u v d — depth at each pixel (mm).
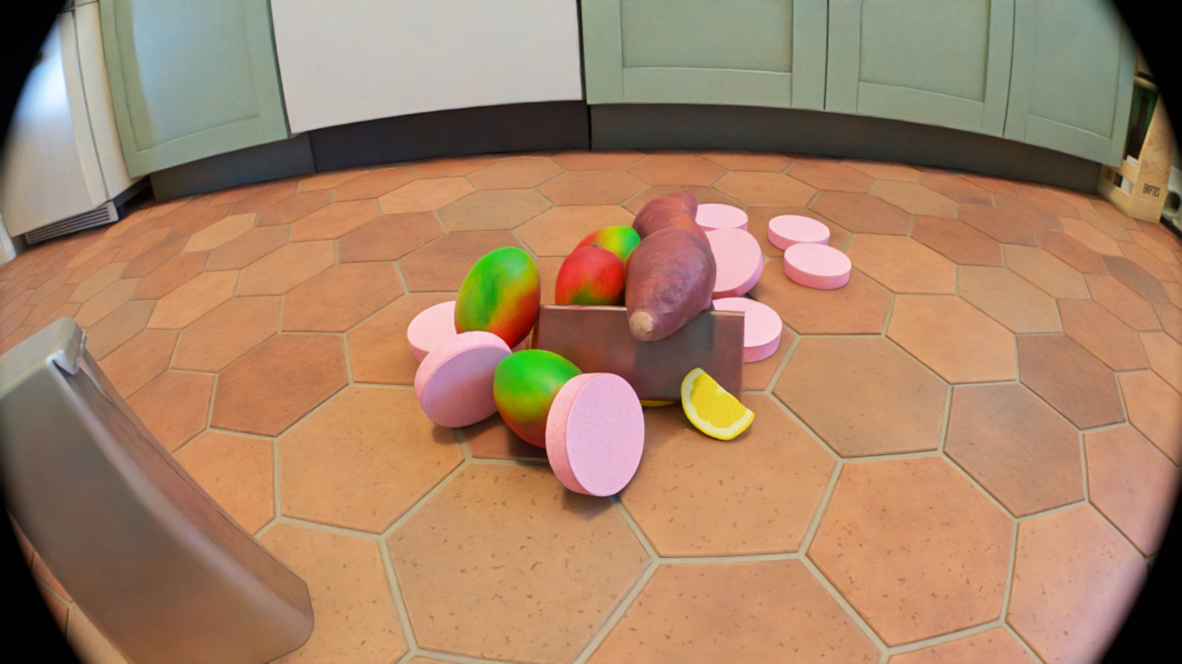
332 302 601
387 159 1062
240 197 1016
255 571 240
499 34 843
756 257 541
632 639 274
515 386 347
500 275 401
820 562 303
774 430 404
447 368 378
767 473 370
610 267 458
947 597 260
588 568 316
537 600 298
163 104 916
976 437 368
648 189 831
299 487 371
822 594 283
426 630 279
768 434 401
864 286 571
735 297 550
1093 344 444
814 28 783
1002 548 277
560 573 314
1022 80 747
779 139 976
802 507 341
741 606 285
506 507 359
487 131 1019
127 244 894
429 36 847
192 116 937
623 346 426
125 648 175
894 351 471
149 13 782
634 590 304
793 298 557
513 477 382
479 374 399
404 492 370
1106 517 265
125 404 193
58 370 138
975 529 297
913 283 572
